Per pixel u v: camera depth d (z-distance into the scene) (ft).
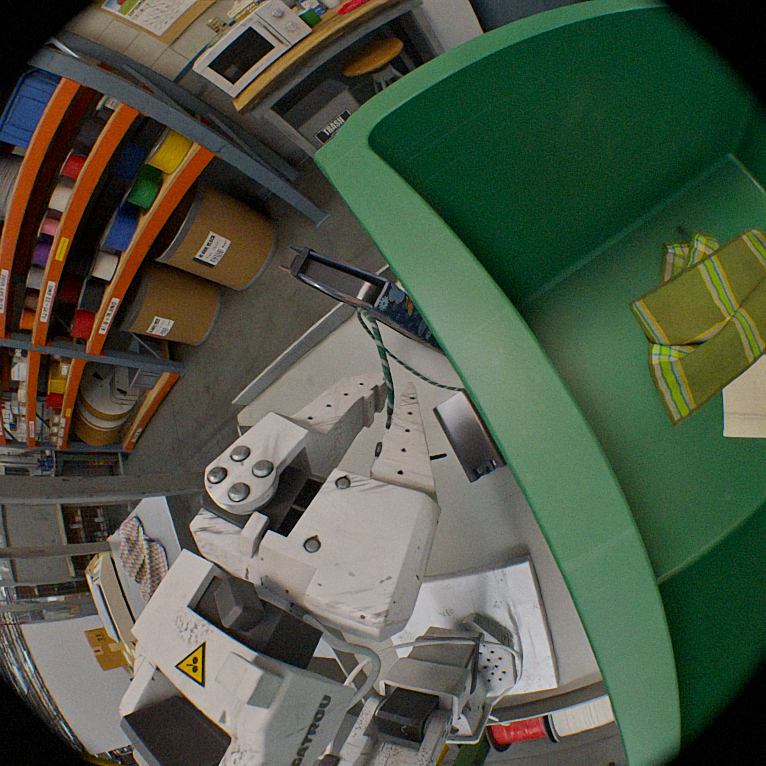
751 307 0.396
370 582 0.208
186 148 3.005
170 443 7.063
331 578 0.210
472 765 0.937
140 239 3.603
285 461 0.292
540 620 0.642
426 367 0.960
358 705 3.702
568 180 0.406
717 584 0.309
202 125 2.720
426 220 0.199
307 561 0.220
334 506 0.262
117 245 3.533
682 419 0.537
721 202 0.449
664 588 0.458
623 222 0.609
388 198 0.217
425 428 0.941
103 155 2.192
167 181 3.220
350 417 0.411
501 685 0.603
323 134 4.000
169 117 2.340
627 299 0.638
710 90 0.173
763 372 0.394
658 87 0.210
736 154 0.351
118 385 7.180
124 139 3.236
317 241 5.112
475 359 0.174
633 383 0.620
